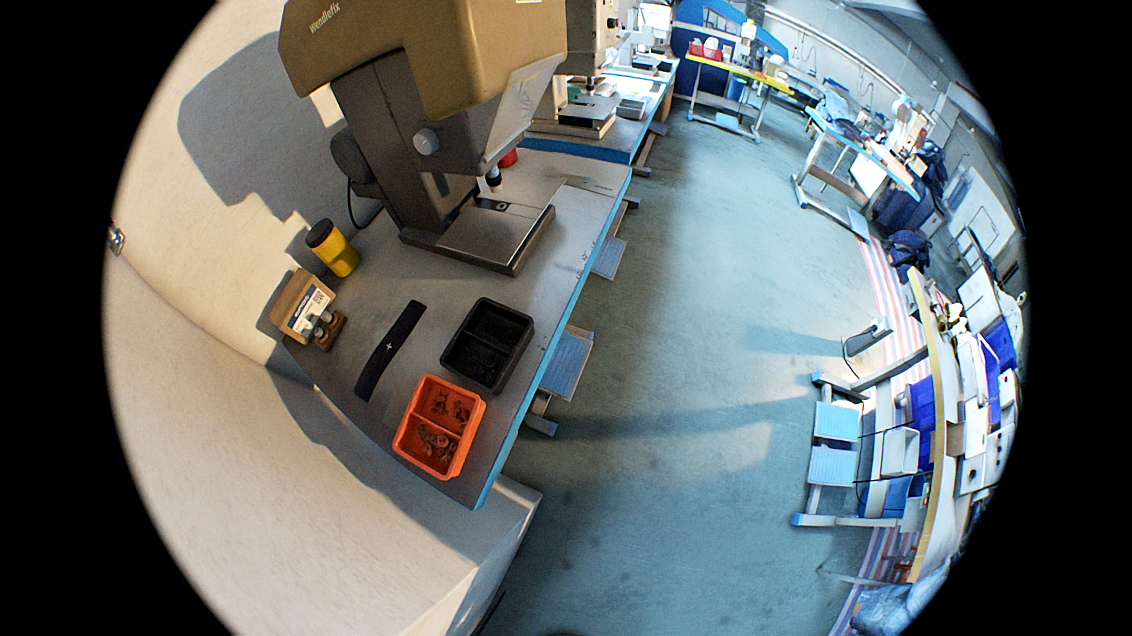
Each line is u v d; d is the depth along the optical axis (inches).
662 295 51.26
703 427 38.65
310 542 4.49
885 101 74.80
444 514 14.29
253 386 10.46
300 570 2.95
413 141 10.40
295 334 14.44
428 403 13.53
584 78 32.89
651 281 52.98
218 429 4.52
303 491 6.84
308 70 5.91
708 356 44.61
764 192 68.87
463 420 12.88
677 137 85.21
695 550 28.66
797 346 43.89
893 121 81.44
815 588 17.96
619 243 53.77
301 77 6.25
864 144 39.51
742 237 58.71
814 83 98.36
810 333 44.97
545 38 7.88
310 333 15.88
